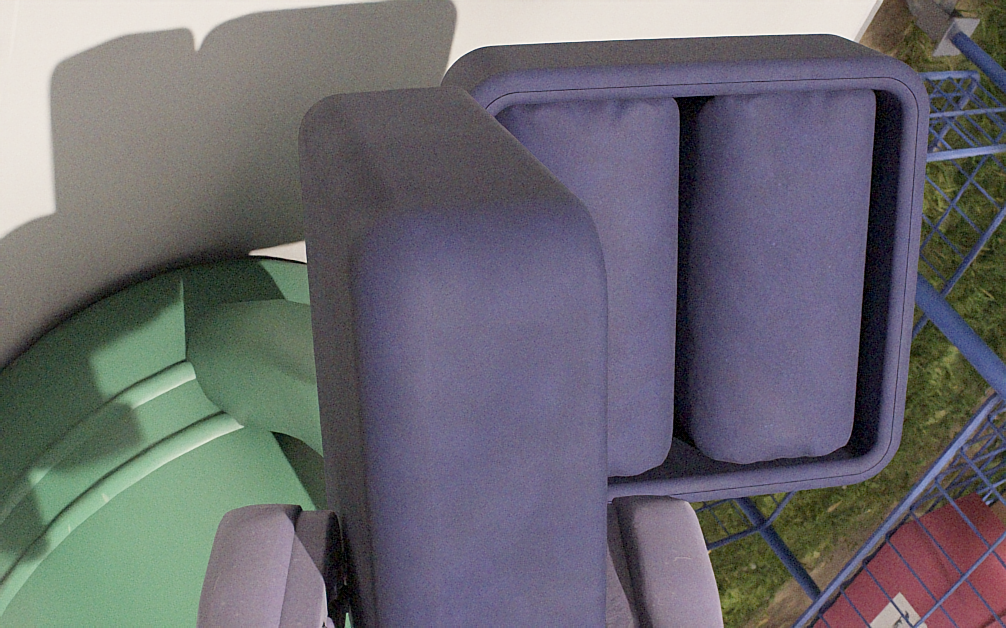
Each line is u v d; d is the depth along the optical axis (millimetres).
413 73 284
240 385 242
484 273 90
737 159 152
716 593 114
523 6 287
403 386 91
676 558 115
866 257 165
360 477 100
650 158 149
